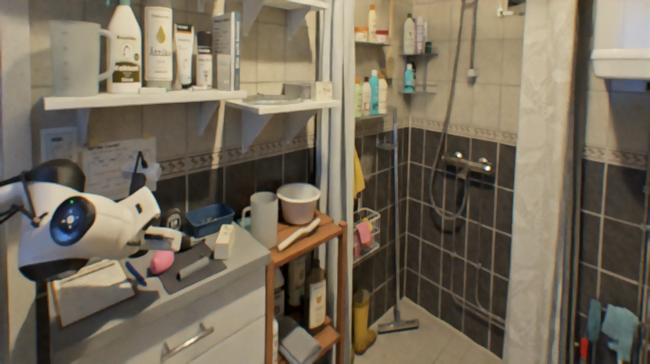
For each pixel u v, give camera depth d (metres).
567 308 1.471
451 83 1.926
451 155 2.024
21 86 0.834
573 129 1.445
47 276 0.574
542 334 1.390
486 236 1.875
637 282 1.407
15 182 0.616
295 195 1.452
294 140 1.510
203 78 1.089
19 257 0.573
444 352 1.869
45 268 0.571
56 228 0.549
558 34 1.360
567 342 1.535
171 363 0.821
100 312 0.743
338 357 1.342
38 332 0.891
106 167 0.984
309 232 1.267
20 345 0.857
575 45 1.475
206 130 1.204
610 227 1.470
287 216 1.324
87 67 0.940
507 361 1.544
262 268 1.007
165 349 0.791
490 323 1.868
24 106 0.840
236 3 1.265
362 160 1.884
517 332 1.505
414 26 2.125
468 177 1.947
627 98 1.420
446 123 2.045
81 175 0.665
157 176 0.778
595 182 1.506
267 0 1.241
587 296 1.536
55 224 0.552
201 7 1.153
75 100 0.769
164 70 0.984
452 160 1.930
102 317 0.729
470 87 1.928
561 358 1.516
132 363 0.757
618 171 1.446
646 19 1.081
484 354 1.864
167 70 0.993
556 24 1.370
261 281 1.007
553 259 1.355
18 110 0.832
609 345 1.453
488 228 1.866
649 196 1.352
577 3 1.429
